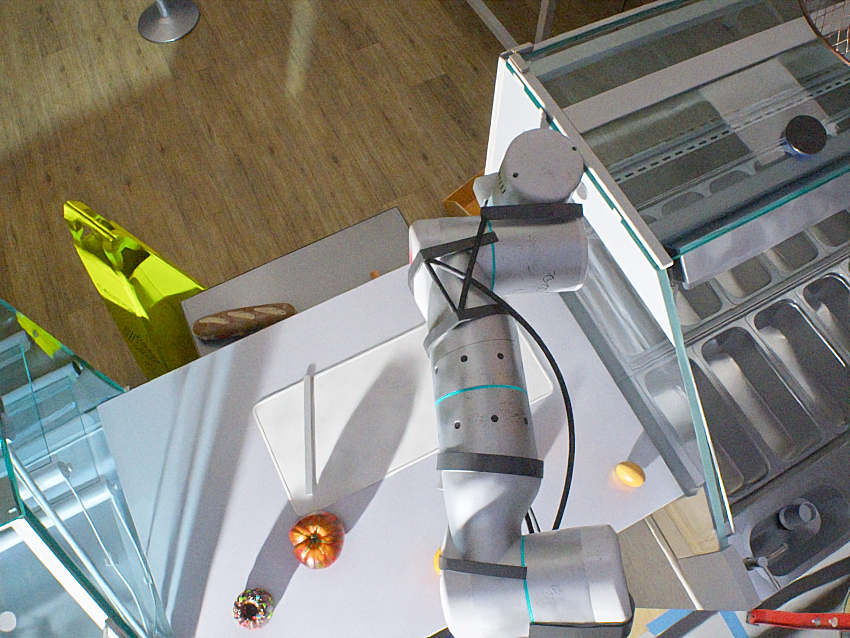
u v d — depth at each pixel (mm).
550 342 1378
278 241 2663
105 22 3190
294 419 1319
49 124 2934
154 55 3085
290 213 2714
